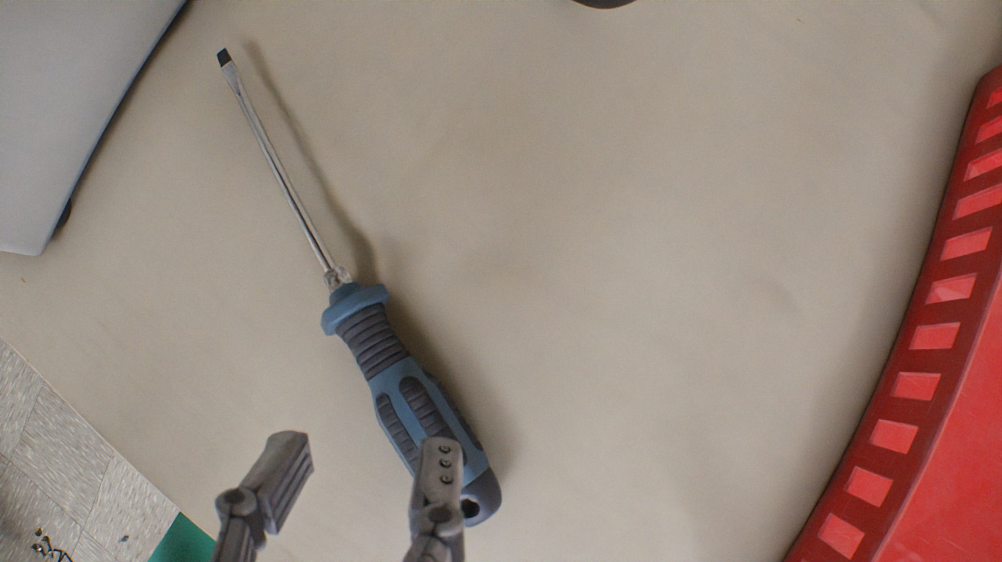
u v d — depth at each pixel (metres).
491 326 0.240
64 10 0.197
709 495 0.225
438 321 0.241
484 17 0.256
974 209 0.224
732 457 0.226
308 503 0.237
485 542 0.230
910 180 0.232
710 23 0.248
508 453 0.233
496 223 0.244
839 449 0.222
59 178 0.240
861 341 0.227
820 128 0.239
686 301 0.235
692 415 0.230
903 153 0.234
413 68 0.255
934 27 0.240
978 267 0.177
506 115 0.249
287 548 0.235
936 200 0.230
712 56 0.246
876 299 0.228
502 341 0.239
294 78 0.259
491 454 0.234
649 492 0.227
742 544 0.221
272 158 0.236
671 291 0.236
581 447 0.231
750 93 0.243
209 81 0.264
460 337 0.240
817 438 0.224
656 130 0.244
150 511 1.047
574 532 0.228
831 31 0.243
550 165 0.245
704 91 0.244
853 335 0.227
